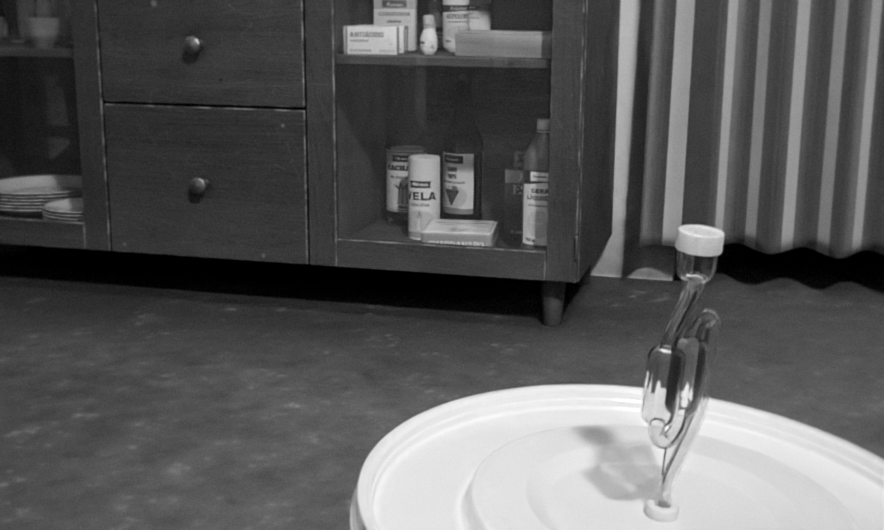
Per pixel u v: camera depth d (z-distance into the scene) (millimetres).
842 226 2149
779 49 2115
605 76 2106
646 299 2213
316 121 2005
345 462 1441
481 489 635
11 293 2228
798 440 745
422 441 713
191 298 2200
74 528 1261
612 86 2203
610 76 2168
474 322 2052
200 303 2165
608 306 2162
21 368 1790
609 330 2009
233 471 1412
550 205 1931
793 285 2325
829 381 1752
